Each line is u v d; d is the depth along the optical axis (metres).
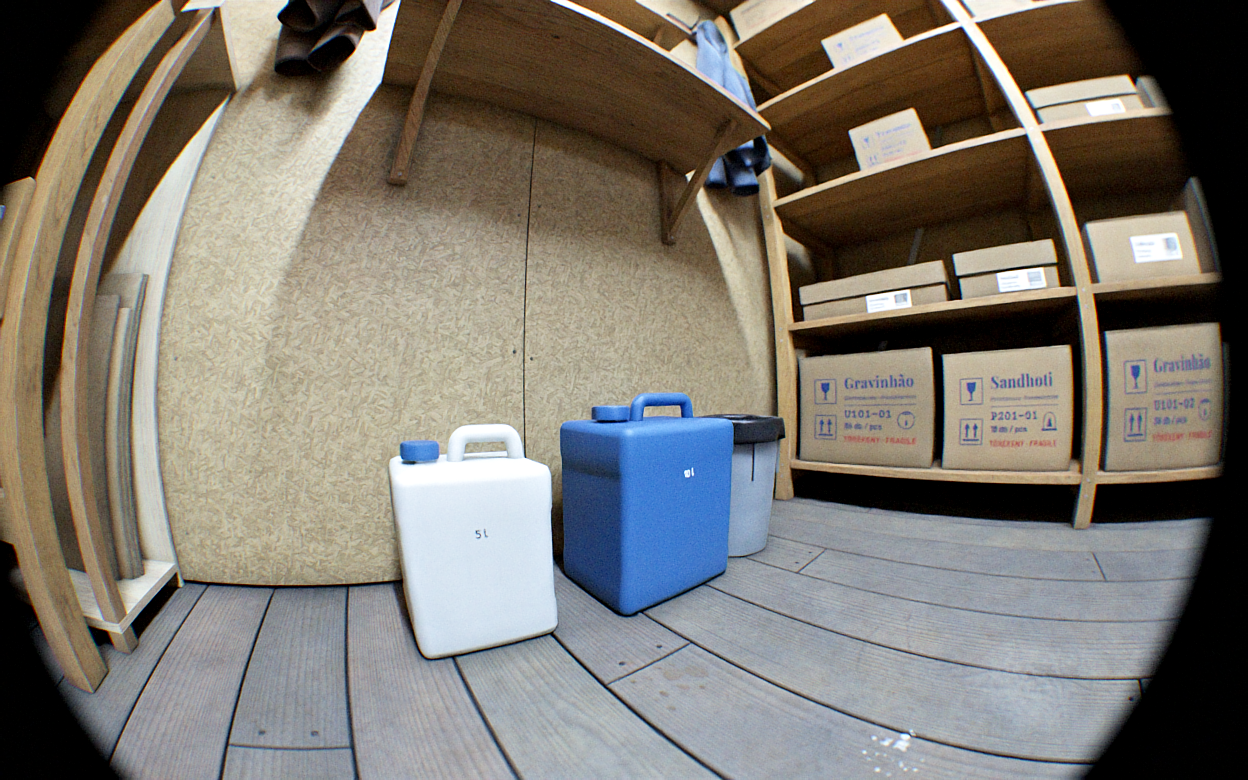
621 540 0.478
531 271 0.685
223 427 0.372
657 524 0.500
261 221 0.406
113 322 0.213
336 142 0.470
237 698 0.157
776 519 0.844
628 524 0.475
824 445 0.934
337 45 0.406
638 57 0.519
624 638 0.416
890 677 0.237
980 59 0.414
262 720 0.148
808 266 1.348
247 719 0.138
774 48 1.028
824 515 0.819
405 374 0.552
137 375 0.265
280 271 0.433
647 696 0.299
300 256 0.452
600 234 0.776
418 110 0.464
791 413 1.007
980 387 0.574
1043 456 0.418
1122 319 0.329
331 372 0.484
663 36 0.826
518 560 0.409
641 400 0.601
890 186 0.779
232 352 0.386
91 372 0.180
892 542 0.576
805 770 0.160
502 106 0.645
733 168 0.976
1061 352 0.388
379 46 0.488
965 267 0.577
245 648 0.233
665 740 0.232
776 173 1.282
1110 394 0.262
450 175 0.596
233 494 0.371
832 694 0.246
